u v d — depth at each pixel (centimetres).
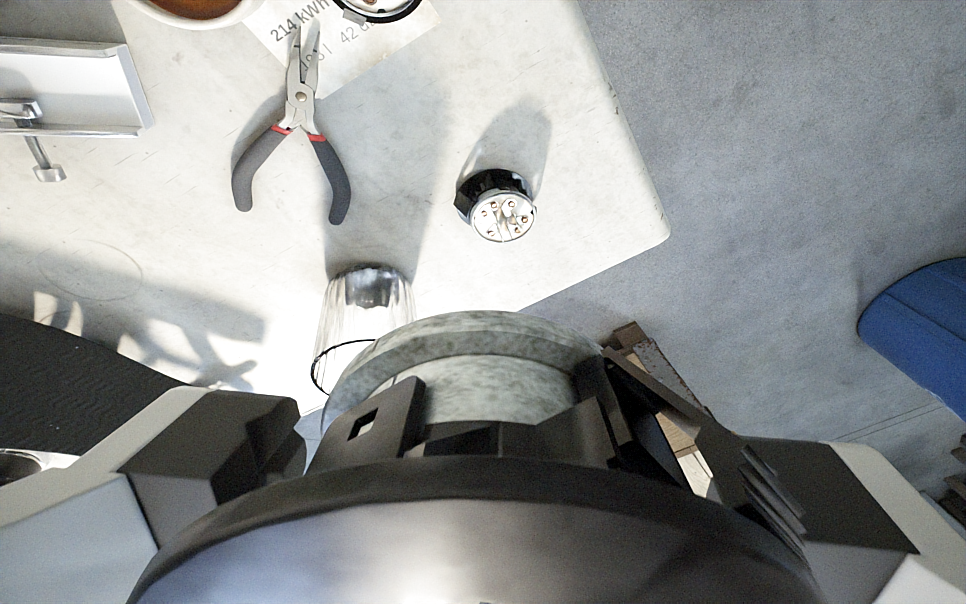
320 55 25.9
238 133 27.8
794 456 5.2
